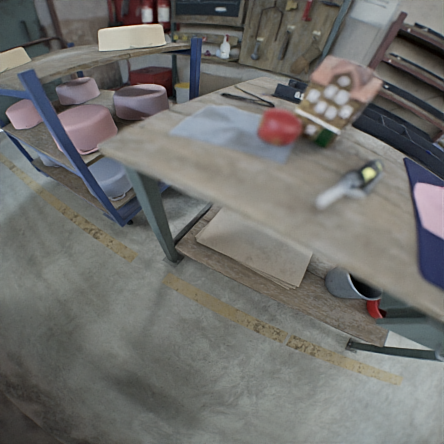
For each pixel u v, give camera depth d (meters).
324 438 0.505
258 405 0.626
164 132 0.296
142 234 1.046
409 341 0.787
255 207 0.227
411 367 0.694
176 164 0.255
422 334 0.244
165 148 0.273
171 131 0.298
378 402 0.596
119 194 0.857
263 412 0.606
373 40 0.800
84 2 0.945
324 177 0.271
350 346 0.781
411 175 0.313
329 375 0.706
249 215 0.229
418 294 0.180
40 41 0.542
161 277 0.932
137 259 0.969
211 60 1.540
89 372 0.642
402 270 0.197
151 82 1.682
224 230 0.821
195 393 0.648
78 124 0.485
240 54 1.251
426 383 0.619
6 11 0.622
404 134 0.407
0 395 0.488
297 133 0.257
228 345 0.784
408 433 0.440
